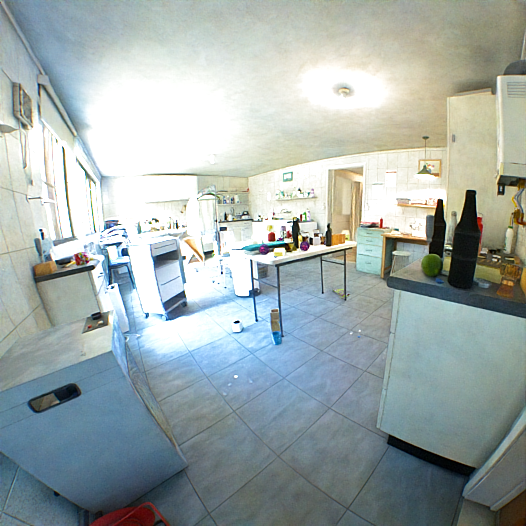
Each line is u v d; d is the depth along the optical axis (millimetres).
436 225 903
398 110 1922
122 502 310
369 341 1813
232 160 3804
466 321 554
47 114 480
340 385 1296
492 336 518
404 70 1203
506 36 641
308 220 4715
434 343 625
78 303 646
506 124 799
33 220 465
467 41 773
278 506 541
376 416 1058
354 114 2094
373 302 2628
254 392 1156
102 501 258
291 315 2211
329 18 714
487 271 633
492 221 1342
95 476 265
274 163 4495
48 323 490
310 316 2215
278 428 932
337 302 2594
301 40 884
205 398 1024
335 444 875
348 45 956
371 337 1876
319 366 1470
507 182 1025
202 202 3019
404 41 883
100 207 2524
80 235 1243
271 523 469
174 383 1065
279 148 3356
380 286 3201
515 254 1255
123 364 444
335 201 4688
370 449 852
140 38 512
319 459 786
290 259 1649
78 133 1054
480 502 519
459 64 1011
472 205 505
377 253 3642
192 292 2602
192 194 4494
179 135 2020
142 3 346
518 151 810
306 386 1266
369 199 3980
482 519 456
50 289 510
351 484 672
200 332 1708
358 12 672
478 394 568
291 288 2986
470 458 622
